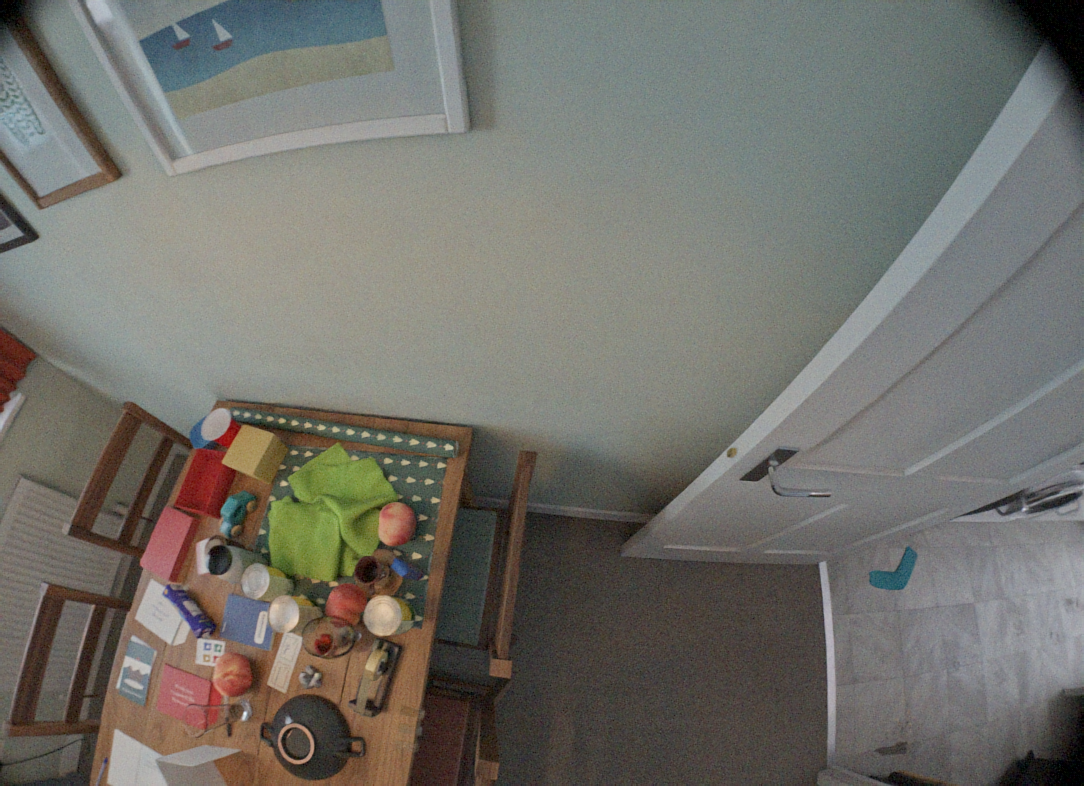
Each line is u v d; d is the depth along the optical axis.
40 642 0.539
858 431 0.511
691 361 0.663
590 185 0.411
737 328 0.572
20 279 0.603
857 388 0.405
